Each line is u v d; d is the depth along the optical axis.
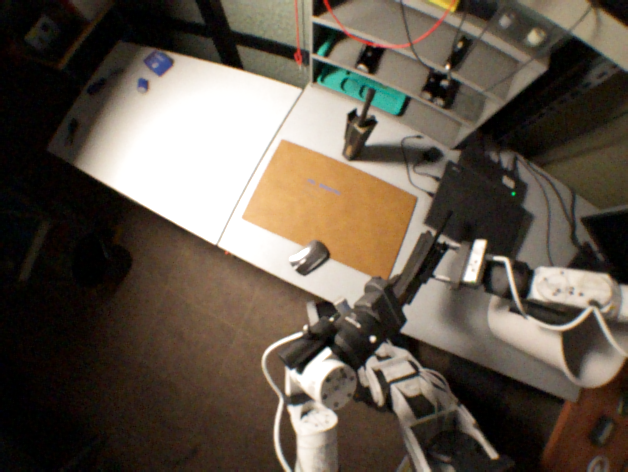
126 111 0.707
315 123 0.692
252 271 1.359
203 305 1.336
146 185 0.673
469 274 0.381
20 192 0.978
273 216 0.655
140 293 1.342
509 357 0.607
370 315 0.366
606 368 0.367
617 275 0.506
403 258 0.645
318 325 0.328
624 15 0.158
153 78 0.722
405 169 0.675
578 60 0.376
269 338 1.316
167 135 0.692
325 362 0.285
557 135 0.609
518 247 0.647
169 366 1.290
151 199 0.667
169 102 0.708
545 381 0.595
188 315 1.329
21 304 1.326
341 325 0.343
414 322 0.625
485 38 0.331
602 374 0.362
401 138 0.686
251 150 0.682
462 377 1.272
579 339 0.457
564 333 0.501
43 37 0.629
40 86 1.554
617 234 0.457
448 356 1.294
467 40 0.425
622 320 0.243
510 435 1.086
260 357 1.302
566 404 0.612
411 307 0.630
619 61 0.177
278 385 1.282
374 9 0.440
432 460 0.351
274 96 0.704
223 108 0.701
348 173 0.668
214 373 1.289
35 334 1.301
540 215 0.659
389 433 1.240
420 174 0.673
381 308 0.374
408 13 0.432
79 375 1.272
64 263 1.194
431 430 0.449
